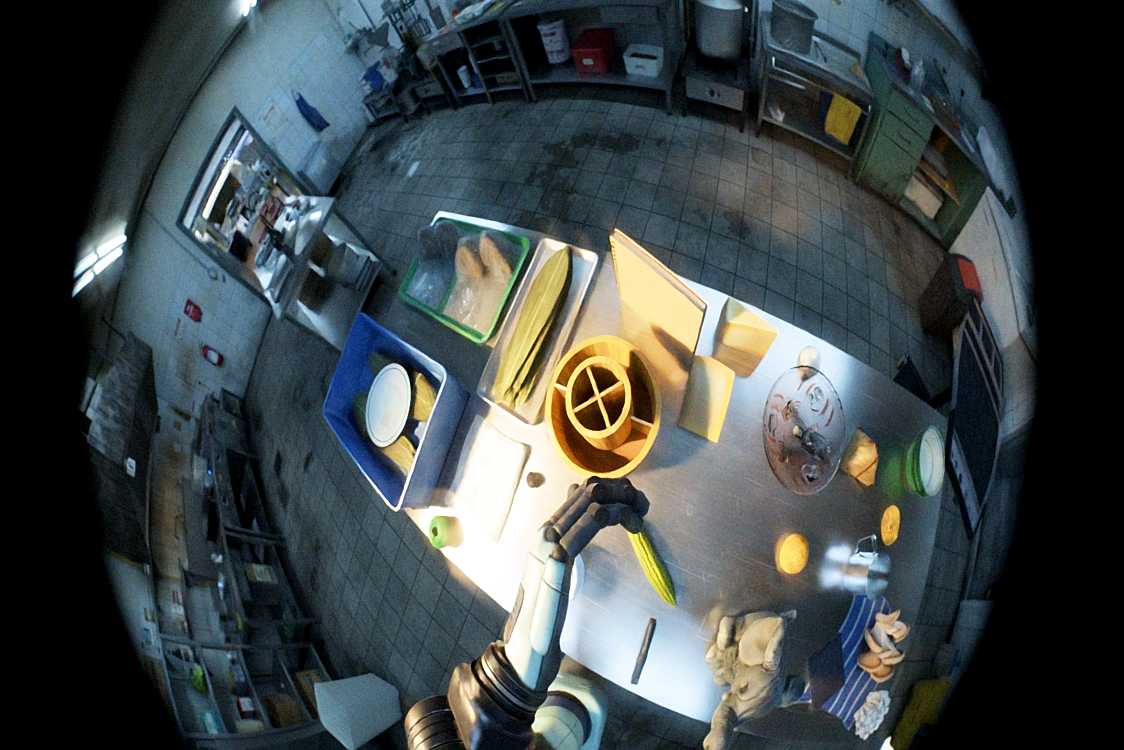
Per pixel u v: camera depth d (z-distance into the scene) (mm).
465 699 155
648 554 550
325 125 3394
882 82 780
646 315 723
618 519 210
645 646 494
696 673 455
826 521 457
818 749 498
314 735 723
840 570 403
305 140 3193
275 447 2391
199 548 1124
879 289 1165
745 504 545
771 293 1432
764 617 404
